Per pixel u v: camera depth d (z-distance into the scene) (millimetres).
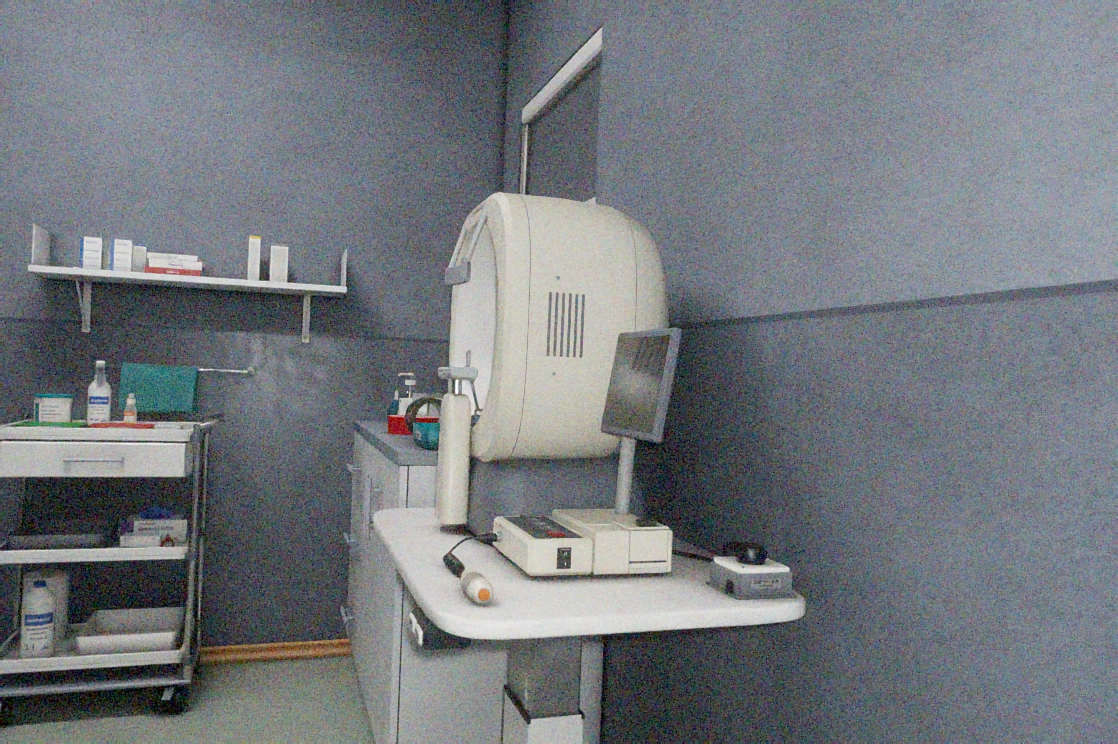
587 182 2454
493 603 1147
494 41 3289
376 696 2193
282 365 3056
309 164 3079
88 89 2854
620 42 2178
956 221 1069
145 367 2850
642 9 2050
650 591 1246
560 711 1486
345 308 3123
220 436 2993
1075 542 894
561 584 1266
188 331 2958
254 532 3032
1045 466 932
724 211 1631
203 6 2963
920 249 1127
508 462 1551
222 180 2987
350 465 2895
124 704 2603
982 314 1024
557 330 1474
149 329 2919
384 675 2064
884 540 1172
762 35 1525
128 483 2903
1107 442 864
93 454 2474
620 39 2179
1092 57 897
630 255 1532
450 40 3236
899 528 1145
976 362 1030
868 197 1232
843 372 1270
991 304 1012
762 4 1529
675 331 1274
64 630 2666
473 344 1878
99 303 2870
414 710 1966
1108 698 852
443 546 1508
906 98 1164
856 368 1242
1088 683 874
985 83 1033
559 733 1481
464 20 3252
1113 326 863
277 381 3051
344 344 3123
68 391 2844
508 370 1451
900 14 1182
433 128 3218
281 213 3050
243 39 3005
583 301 1487
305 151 3074
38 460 2430
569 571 1293
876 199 1215
